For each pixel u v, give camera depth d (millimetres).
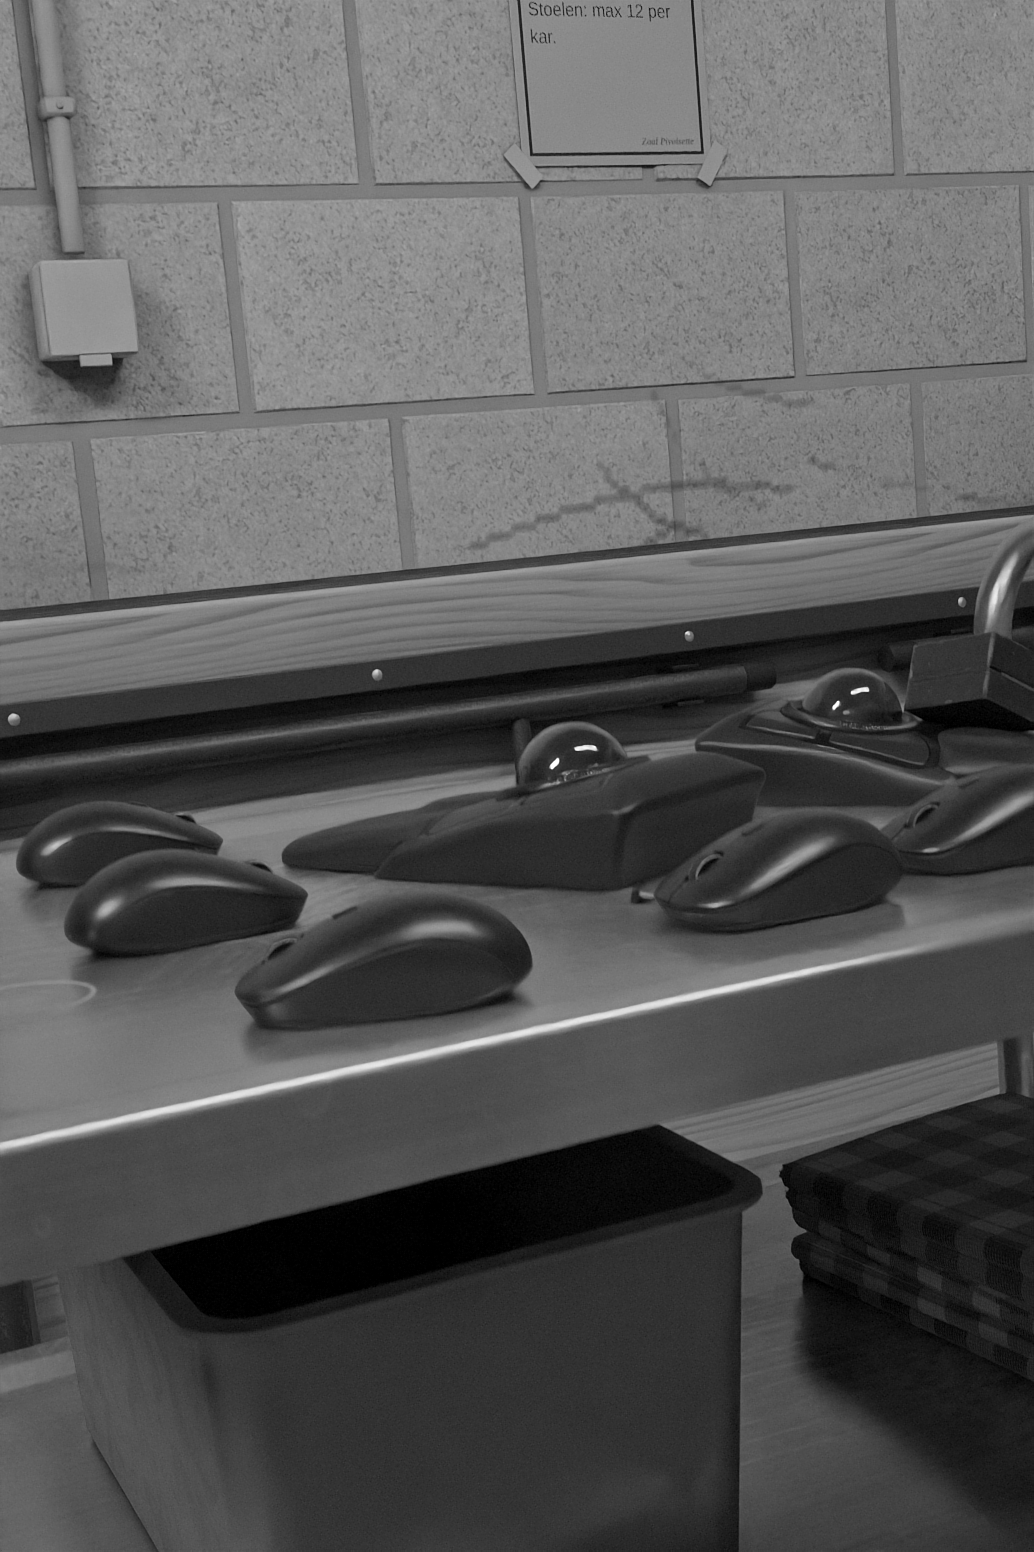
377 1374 714
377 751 1574
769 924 751
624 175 1954
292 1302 1055
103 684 1488
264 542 1833
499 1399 737
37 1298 1451
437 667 1558
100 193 1744
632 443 1983
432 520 1899
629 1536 771
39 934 867
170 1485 809
